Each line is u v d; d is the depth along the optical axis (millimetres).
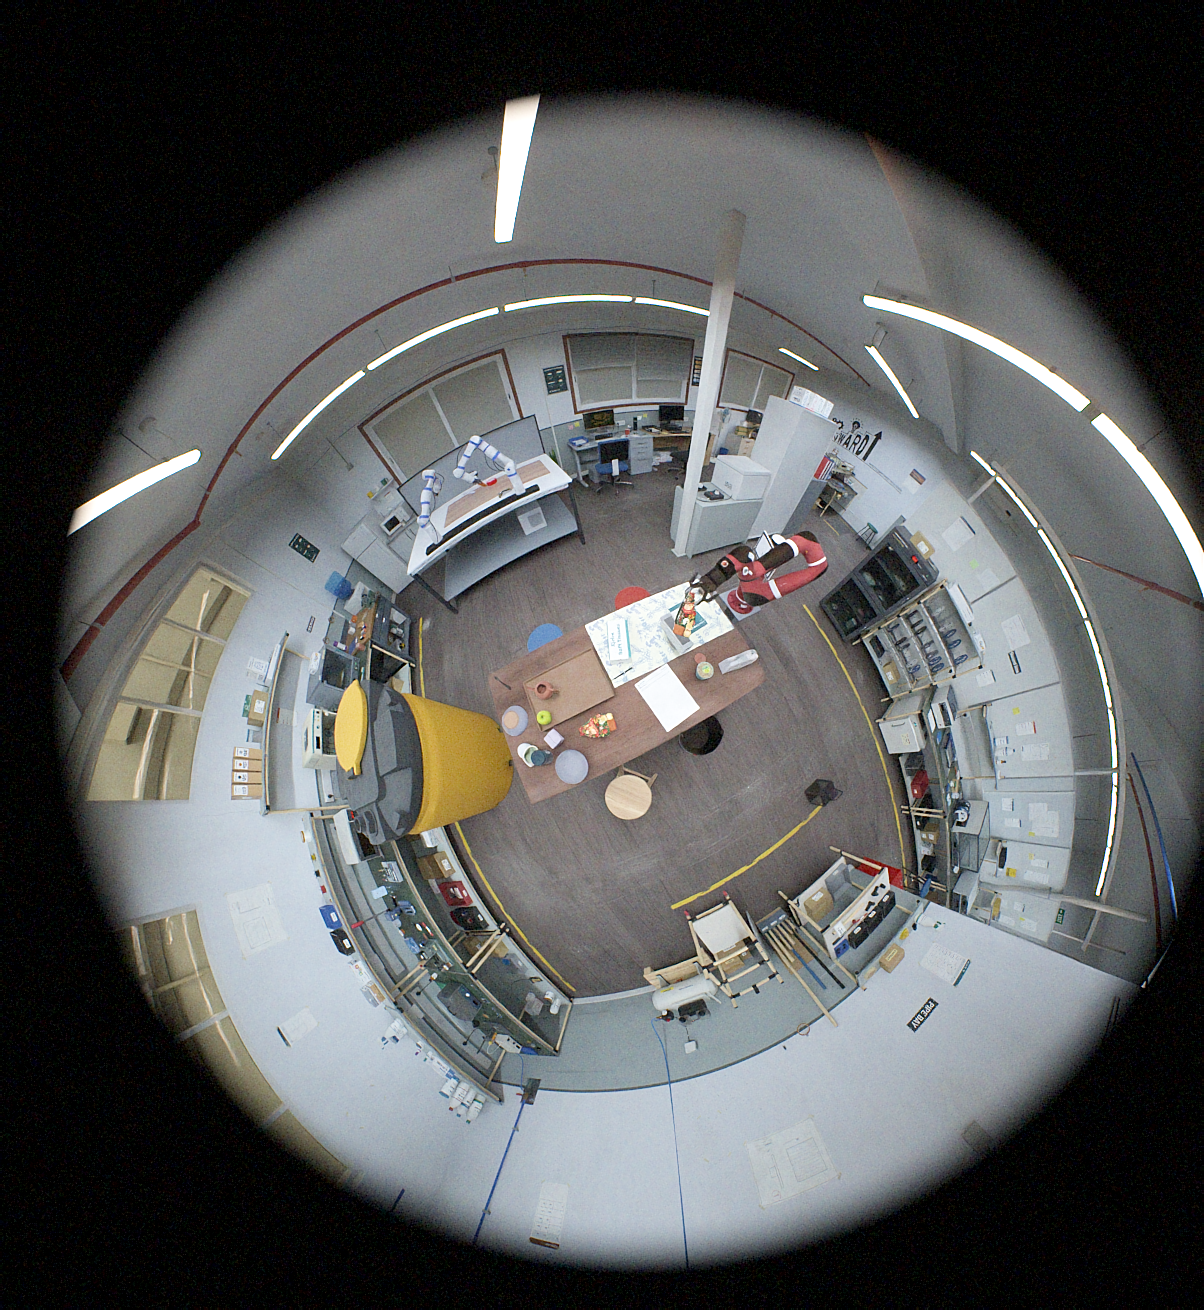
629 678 1195
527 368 932
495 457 1064
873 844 1384
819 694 1929
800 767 1732
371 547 1439
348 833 531
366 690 685
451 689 1931
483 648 2059
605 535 2489
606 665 1215
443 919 977
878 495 1980
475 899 1176
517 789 1685
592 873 1486
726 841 1568
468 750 1211
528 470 1733
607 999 874
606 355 1062
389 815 573
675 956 1171
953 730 1001
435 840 1260
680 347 1047
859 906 649
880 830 1426
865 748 1745
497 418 1438
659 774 1746
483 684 1949
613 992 962
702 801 1678
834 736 1802
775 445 1218
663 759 1781
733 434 2811
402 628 1998
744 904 1352
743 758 1774
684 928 1296
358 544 1237
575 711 1145
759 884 1412
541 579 2295
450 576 2101
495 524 2356
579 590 2238
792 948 792
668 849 1561
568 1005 782
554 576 2302
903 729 1426
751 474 1449
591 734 1091
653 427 2490
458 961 518
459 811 1058
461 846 1469
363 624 1310
